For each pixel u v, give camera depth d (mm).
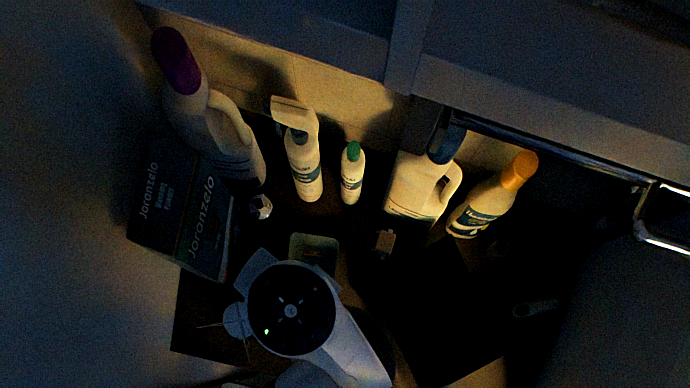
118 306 520
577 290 685
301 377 248
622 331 550
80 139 388
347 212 663
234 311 621
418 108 166
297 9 130
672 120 145
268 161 636
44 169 355
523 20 134
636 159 162
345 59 147
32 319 382
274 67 464
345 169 538
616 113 143
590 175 520
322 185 634
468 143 517
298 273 186
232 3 134
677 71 141
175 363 750
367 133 553
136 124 467
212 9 139
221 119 504
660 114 144
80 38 360
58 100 352
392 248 656
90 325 472
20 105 318
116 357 544
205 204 476
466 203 561
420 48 131
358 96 478
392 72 146
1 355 357
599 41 137
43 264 380
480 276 702
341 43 139
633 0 127
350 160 523
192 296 684
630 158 162
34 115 332
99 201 436
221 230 550
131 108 452
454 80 144
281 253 674
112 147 436
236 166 561
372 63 145
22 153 330
